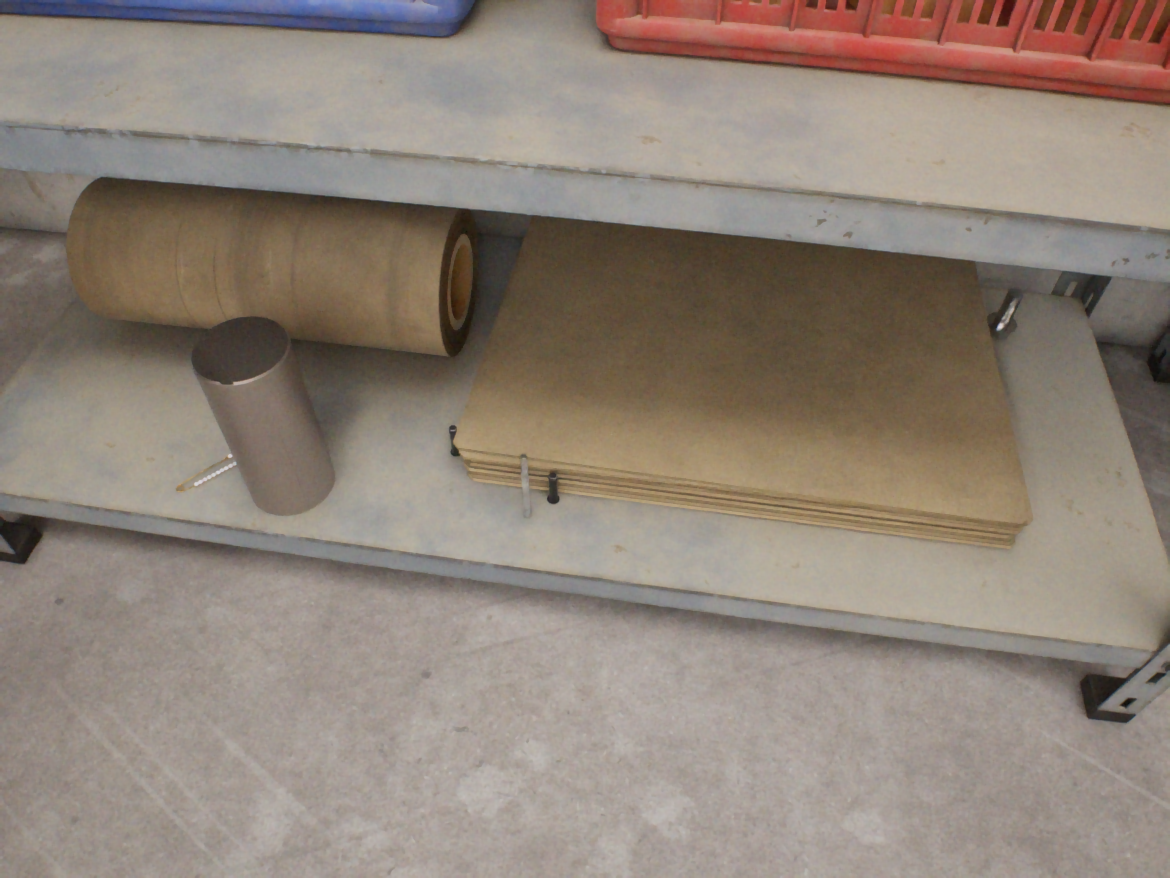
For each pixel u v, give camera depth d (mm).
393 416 852
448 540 758
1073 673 819
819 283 925
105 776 747
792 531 768
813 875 702
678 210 450
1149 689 735
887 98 491
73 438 830
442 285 807
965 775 756
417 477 803
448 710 792
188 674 811
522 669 820
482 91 490
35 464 808
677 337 868
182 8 533
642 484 767
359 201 836
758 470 758
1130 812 733
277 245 810
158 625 844
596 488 783
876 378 833
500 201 463
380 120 469
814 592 727
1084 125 476
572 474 772
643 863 708
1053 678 816
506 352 851
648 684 811
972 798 742
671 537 762
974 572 741
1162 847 714
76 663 816
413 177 459
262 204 828
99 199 837
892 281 929
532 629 847
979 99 492
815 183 433
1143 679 724
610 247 961
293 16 535
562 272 932
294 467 731
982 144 460
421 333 827
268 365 655
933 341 868
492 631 845
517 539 760
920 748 772
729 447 775
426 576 885
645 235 976
